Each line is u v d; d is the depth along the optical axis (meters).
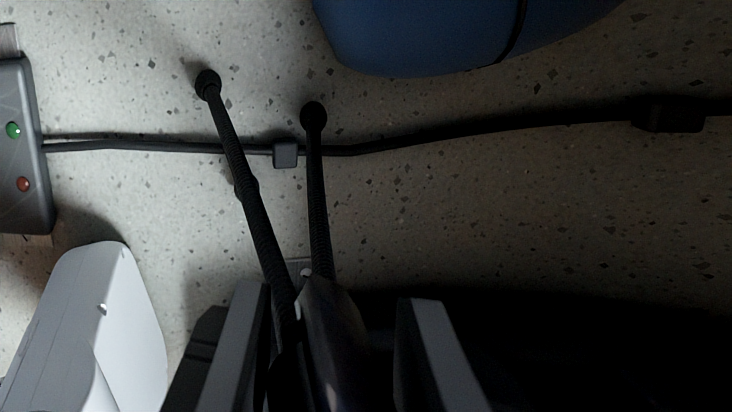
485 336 0.146
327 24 0.155
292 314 0.080
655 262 0.146
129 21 0.187
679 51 0.130
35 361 0.147
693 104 0.126
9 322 0.253
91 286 0.175
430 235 0.168
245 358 0.063
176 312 0.216
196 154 0.193
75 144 0.202
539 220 0.153
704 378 0.129
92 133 0.205
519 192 0.153
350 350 0.067
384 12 0.126
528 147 0.148
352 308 0.077
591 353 0.136
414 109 0.159
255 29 0.173
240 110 0.182
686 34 0.128
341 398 0.058
